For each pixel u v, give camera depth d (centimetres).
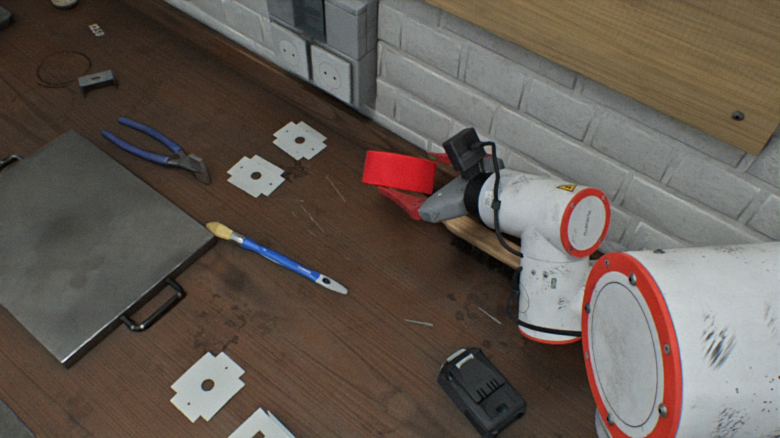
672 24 68.1
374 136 116.6
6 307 96.7
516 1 78.8
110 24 143.9
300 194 114.8
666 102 74.5
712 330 30.9
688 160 80.4
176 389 91.7
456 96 99.9
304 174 117.7
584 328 41.4
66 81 131.9
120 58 136.7
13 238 104.5
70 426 88.4
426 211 83.4
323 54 104.6
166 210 108.7
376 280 104.0
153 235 105.5
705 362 30.5
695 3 65.2
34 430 88.0
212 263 105.3
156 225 106.8
